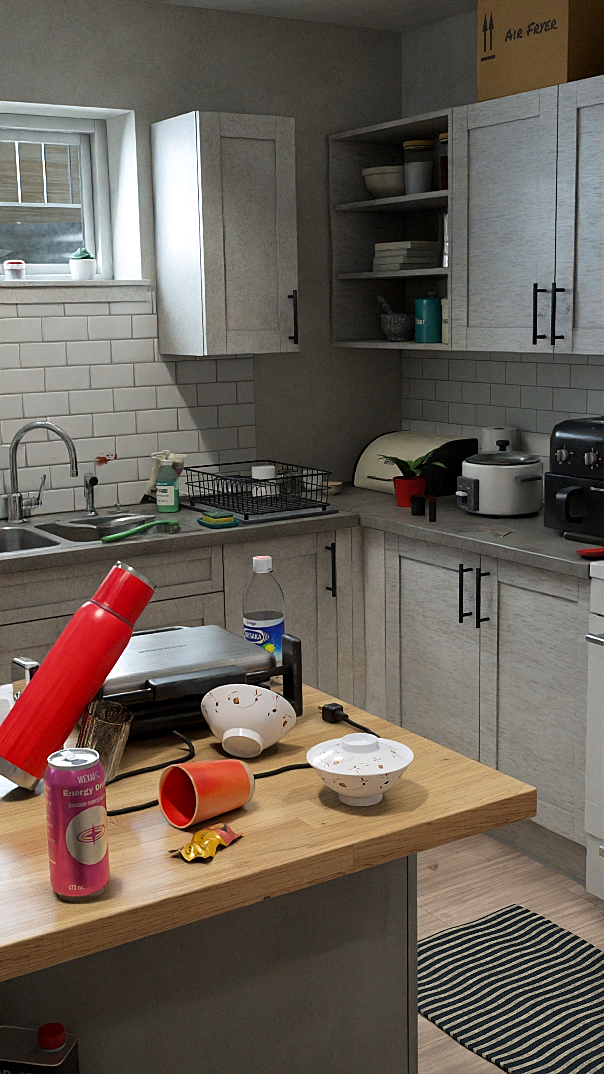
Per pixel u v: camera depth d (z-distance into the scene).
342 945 1.861
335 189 4.321
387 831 1.535
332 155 4.295
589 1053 2.597
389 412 4.631
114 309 3.983
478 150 3.673
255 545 3.718
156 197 3.978
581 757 3.211
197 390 4.186
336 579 3.898
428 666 3.735
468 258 3.763
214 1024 1.756
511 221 3.589
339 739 1.691
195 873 1.431
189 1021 1.733
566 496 3.287
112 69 3.871
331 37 4.269
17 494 3.779
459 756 1.783
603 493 3.265
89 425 3.995
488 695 3.500
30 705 1.660
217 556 3.653
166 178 3.906
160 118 3.979
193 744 1.854
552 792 3.332
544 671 3.304
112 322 3.986
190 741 1.817
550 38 3.390
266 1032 1.808
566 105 3.347
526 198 3.527
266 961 1.789
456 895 3.313
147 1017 1.695
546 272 3.483
